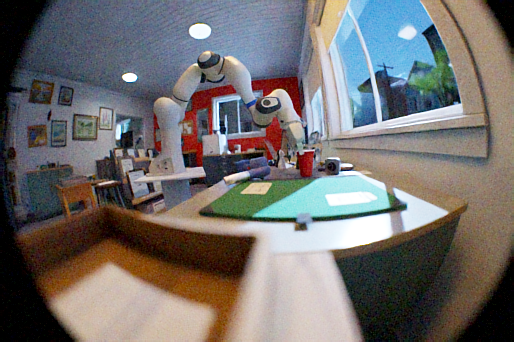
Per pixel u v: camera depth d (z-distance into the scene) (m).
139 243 0.099
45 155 0.761
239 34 1.916
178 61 2.328
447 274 0.121
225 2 1.218
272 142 3.713
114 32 0.970
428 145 0.284
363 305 0.169
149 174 0.608
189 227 0.091
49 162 0.856
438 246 0.141
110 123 2.510
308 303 0.062
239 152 3.376
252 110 0.729
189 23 1.447
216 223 0.256
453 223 0.134
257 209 0.297
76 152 1.559
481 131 0.097
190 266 0.090
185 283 0.071
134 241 0.100
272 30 1.877
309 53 1.876
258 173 0.569
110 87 2.262
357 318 0.172
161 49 1.812
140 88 2.914
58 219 0.723
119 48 1.322
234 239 0.088
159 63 2.190
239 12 1.433
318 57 1.354
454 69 0.135
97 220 0.088
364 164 0.758
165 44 1.726
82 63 1.055
